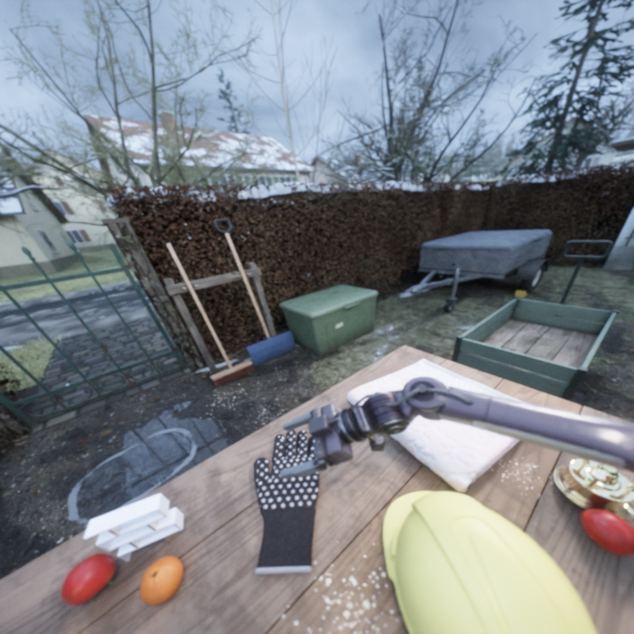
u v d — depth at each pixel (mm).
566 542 400
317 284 3055
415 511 380
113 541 414
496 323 1760
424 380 394
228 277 1892
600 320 1590
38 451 1529
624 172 3530
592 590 350
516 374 1271
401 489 502
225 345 2394
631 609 331
